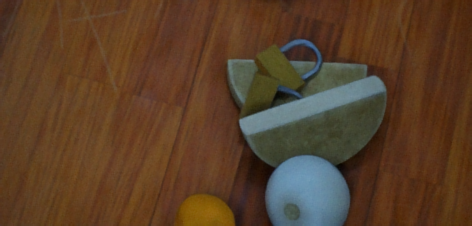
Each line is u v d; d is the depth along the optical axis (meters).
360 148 0.945
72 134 0.974
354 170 0.964
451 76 1.000
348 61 1.005
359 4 1.029
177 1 1.028
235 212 0.948
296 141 0.922
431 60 1.007
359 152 0.970
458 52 1.010
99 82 0.994
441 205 0.952
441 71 1.002
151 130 0.976
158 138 0.974
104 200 0.950
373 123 0.933
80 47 1.008
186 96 0.990
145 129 0.977
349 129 0.929
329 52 1.009
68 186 0.955
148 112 0.983
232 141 0.973
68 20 1.019
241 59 1.005
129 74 0.998
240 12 1.024
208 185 0.957
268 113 0.925
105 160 0.965
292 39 1.013
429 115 0.985
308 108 0.918
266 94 0.937
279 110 0.925
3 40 1.010
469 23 1.022
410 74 1.001
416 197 0.954
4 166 0.962
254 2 1.028
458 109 0.988
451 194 0.956
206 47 1.009
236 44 1.011
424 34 1.017
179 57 1.005
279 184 0.892
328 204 0.879
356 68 0.971
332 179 0.887
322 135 0.925
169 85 0.994
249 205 0.950
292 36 1.015
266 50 0.960
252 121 0.920
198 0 1.028
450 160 0.968
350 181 0.960
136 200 0.951
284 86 0.941
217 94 0.991
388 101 0.990
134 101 0.987
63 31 1.014
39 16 1.020
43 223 0.942
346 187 0.900
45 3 1.026
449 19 1.024
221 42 1.011
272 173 0.962
